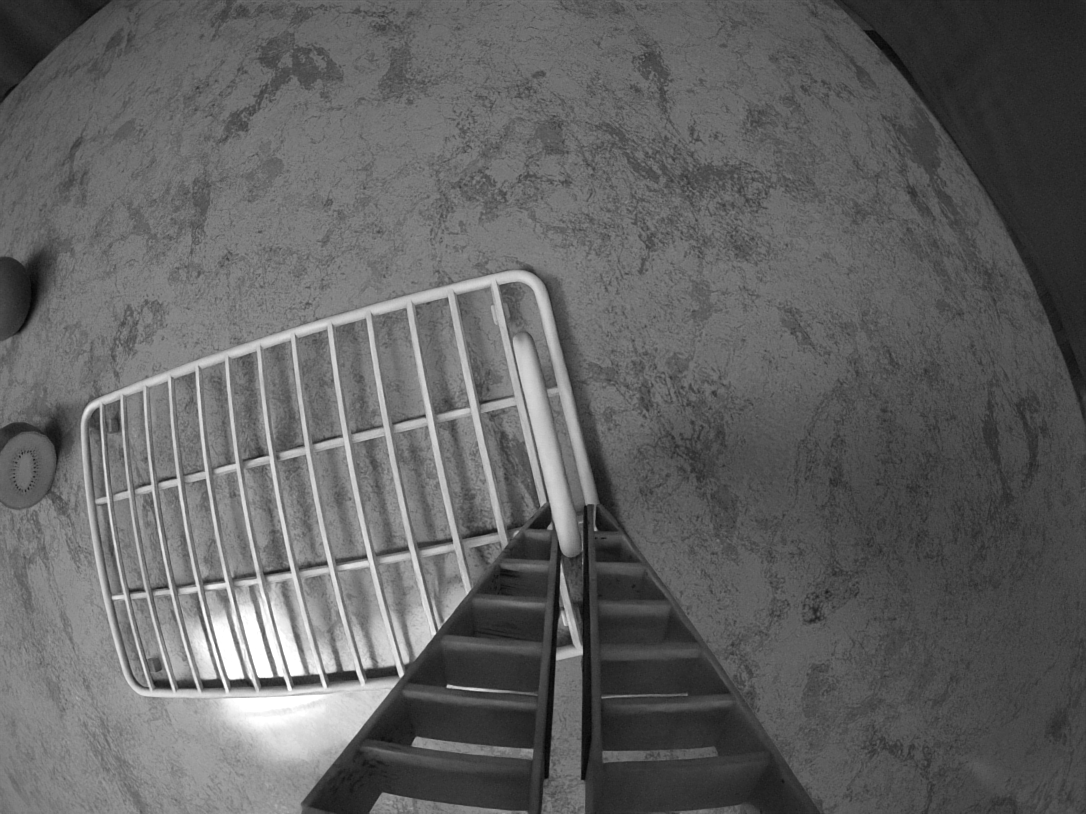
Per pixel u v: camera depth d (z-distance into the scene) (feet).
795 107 0.870
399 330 0.802
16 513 0.755
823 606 0.737
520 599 0.400
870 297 0.810
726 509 0.761
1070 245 0.695
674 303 0.806
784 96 0.873
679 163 0.844
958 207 0.844
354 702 0.719
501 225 0.826
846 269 0.817
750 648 0.729
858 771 0.687
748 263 0.817
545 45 0.888
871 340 0.799
